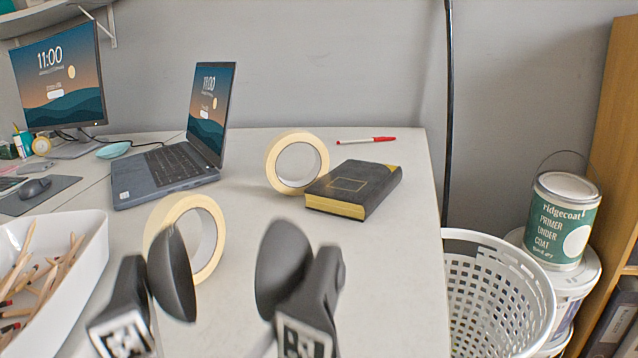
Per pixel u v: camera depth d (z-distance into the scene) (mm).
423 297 342
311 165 711
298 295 95
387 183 544
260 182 651
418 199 541
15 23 911
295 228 122
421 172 637
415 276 375
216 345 301
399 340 294
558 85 782
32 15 850
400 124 948
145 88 1096
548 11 711
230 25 939
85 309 339
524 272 636
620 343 709
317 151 569
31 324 229
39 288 359
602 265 709
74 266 310
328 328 83
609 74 688
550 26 726
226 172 712
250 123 1058
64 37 834
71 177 770
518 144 882
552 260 701
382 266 397
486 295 749
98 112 886
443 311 320
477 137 907
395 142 808
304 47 921
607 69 695
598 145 761
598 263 695
